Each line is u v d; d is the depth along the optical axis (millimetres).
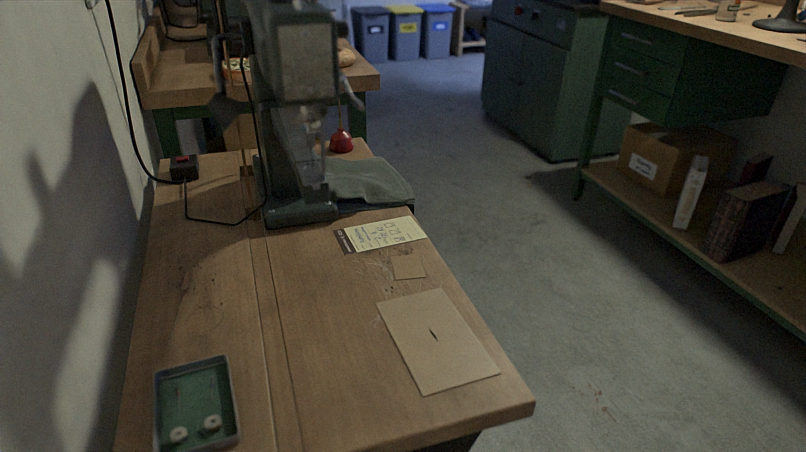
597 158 2969
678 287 1976
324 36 495
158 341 646
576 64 2589
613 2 2047
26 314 440
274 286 741
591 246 2205
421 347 641
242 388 585
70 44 690
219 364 611
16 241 444
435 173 2778
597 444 1397
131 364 613
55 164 564
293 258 799
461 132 3277
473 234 2272
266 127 820
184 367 599
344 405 568
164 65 1267
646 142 2222
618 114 2835
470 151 3029
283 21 479
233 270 771
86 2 801
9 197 445
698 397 1535
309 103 528
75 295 559
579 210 2463
